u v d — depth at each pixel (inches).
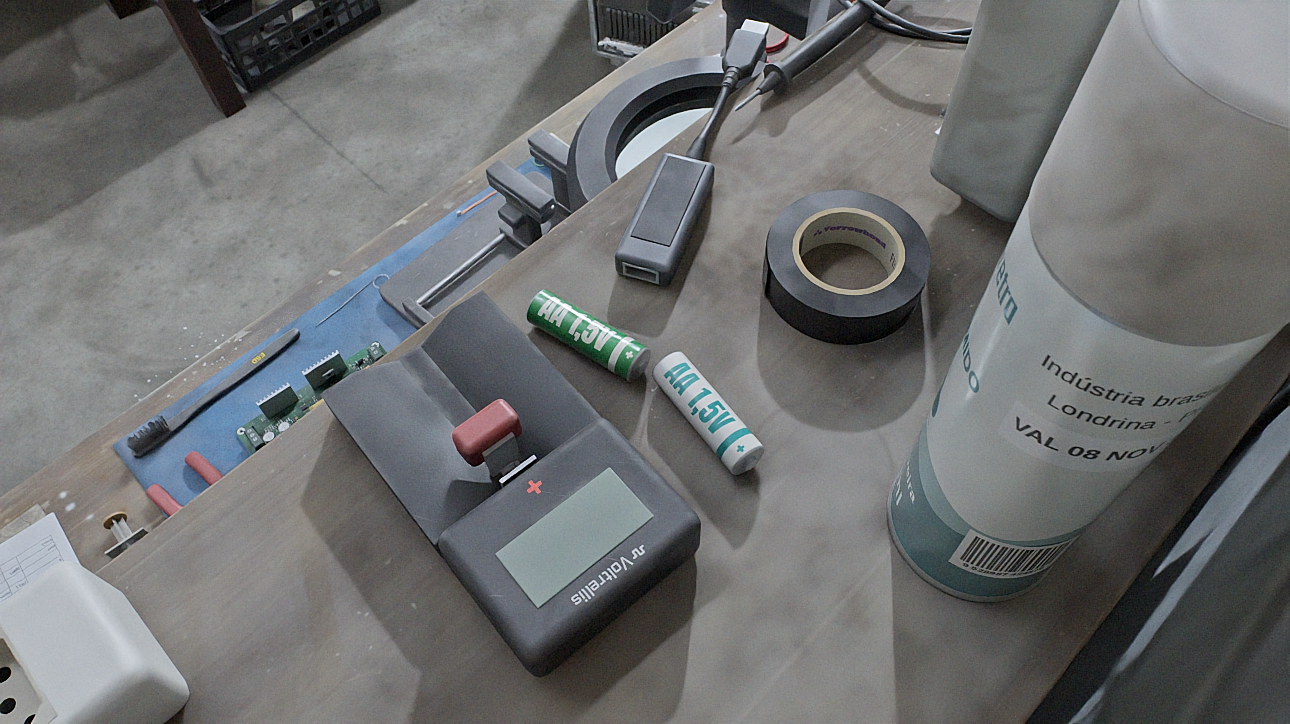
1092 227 6.78
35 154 85.76
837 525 12.69
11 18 96.08
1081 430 8.33
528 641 10.97
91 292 77.23
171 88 89.87
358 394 13.21
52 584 11.08
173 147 85.72
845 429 13.45
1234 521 24.87
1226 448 13.12
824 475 13.08
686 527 11.68
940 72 17.24
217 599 12.39
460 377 13.63
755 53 17.25
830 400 13.70
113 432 31.85
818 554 12.48
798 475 13.09
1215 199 5.92
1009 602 12.07
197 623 12.23
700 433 13.15
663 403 13.76
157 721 11.27
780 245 14.29
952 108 13.95
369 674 11.83
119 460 31.28
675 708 11.50
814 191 15.82
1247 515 23.90
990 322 8.62
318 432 13.67
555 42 91.75
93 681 10.47
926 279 13.89
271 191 82.53
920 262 14.05
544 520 11.73
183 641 12.11
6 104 89.37
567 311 13.98
